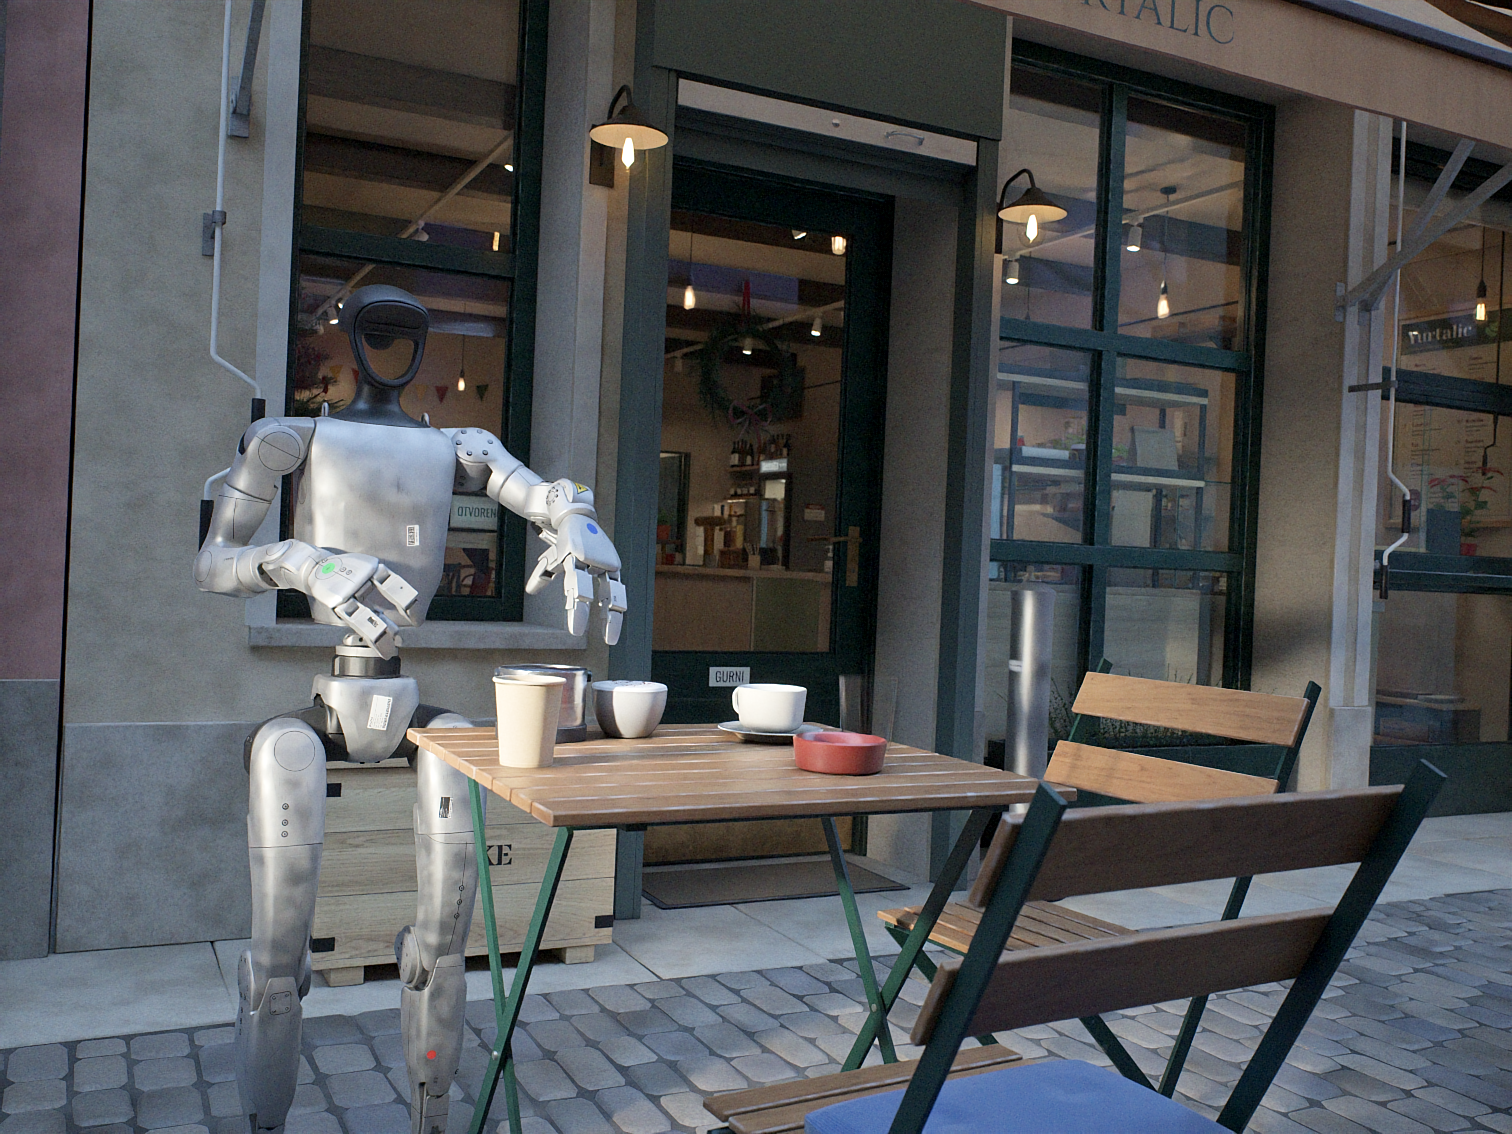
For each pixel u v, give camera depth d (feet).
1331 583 16.180
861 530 14.775
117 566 10.296
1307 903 13.437
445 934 6.376
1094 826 2.888
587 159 11.871
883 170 13.111
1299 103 16.873
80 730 10.130
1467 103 12.366
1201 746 15.501
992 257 13.329
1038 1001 3.128
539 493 5.999
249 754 6.018
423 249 12.459
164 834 10.404
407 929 6.563
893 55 12.727
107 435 10.247
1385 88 11.875
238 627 10.692
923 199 13.335
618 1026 9.090
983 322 13.297
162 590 10.440
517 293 12.849
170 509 10.454
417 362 6.325
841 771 4.950
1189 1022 5.652
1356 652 16.335
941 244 13.882
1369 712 16.350
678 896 12.518
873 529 14.728
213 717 10.624
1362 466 16.339
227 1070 8.017
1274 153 17.201
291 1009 6.033
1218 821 3.095
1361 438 16.321
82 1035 8.486
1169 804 3.005
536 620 12.588
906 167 13.227
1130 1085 3.901
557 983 9.939
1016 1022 3.130
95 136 10.166
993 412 13.867
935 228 13.991
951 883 5.266
